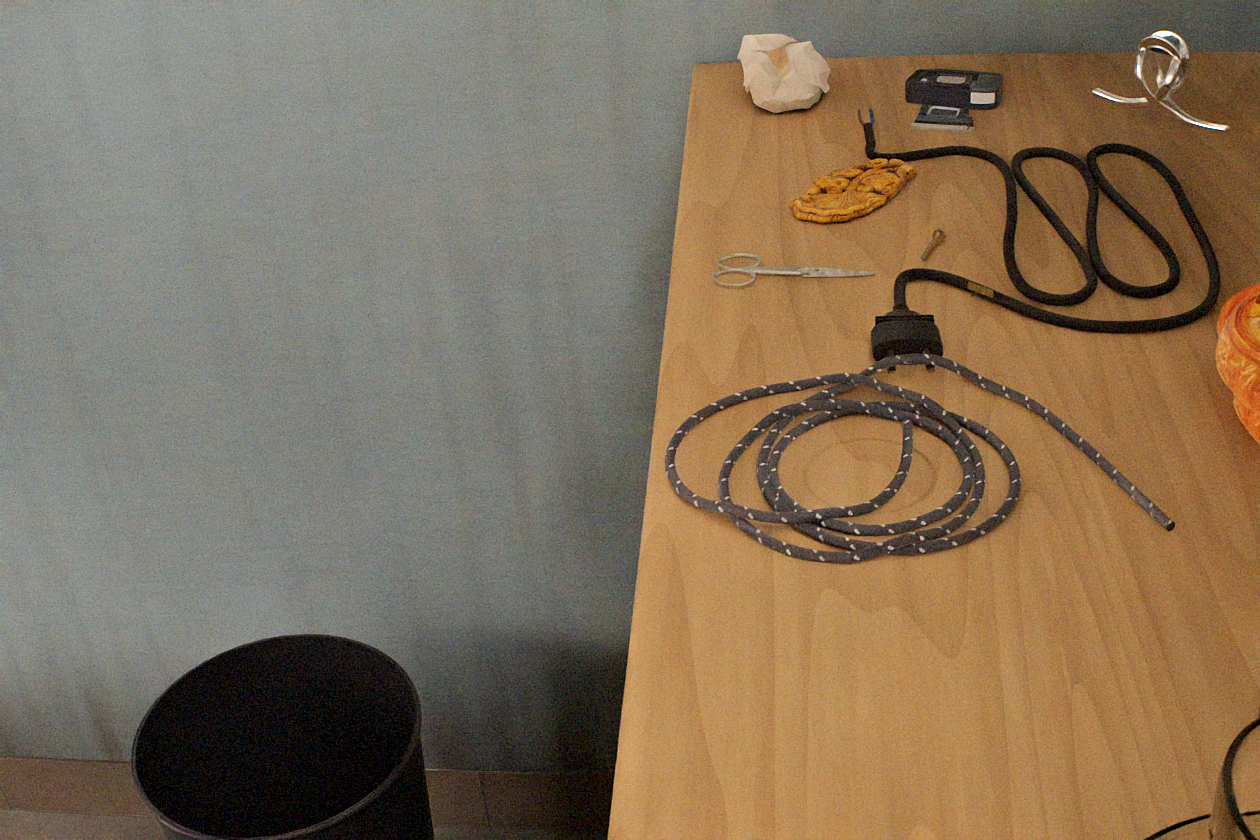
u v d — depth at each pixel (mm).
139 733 1318
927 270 814
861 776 515
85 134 1235
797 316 795
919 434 692
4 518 1468
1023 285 793
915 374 736
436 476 1398
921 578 604
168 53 1191
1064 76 1072
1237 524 614
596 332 1305
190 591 1498
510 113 1202
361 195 1250
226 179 1250
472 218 1255
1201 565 593
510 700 1543
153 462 1415
